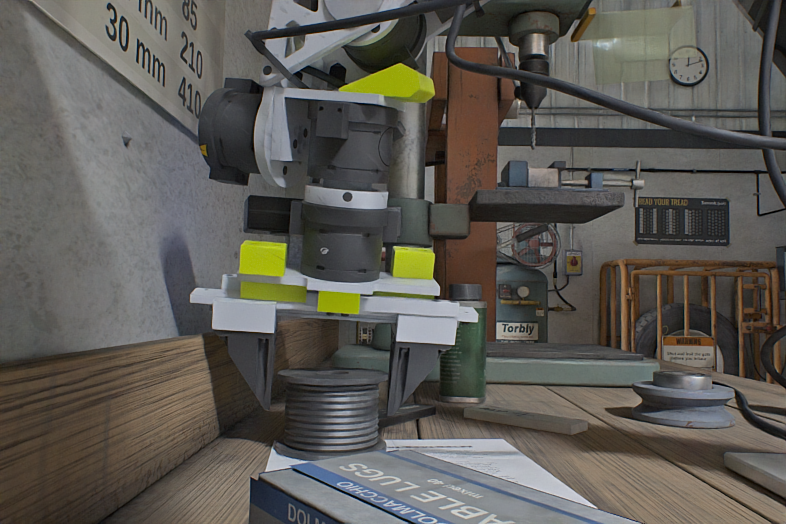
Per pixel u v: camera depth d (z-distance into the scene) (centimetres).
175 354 39.5
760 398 77.2
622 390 82.5
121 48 43.7
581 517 18.3
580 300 609.5
